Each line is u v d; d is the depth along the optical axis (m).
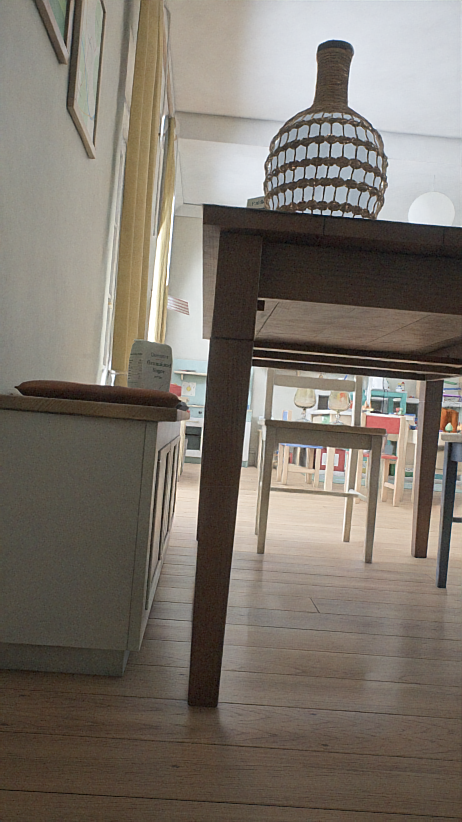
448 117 4.415
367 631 1.506
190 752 0.901
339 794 0.829
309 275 1.078
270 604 1.661
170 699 1.065
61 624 1.112
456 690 1.200
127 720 0.979
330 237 1.028
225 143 4.664
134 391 1.234
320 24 3.512
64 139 1.909
